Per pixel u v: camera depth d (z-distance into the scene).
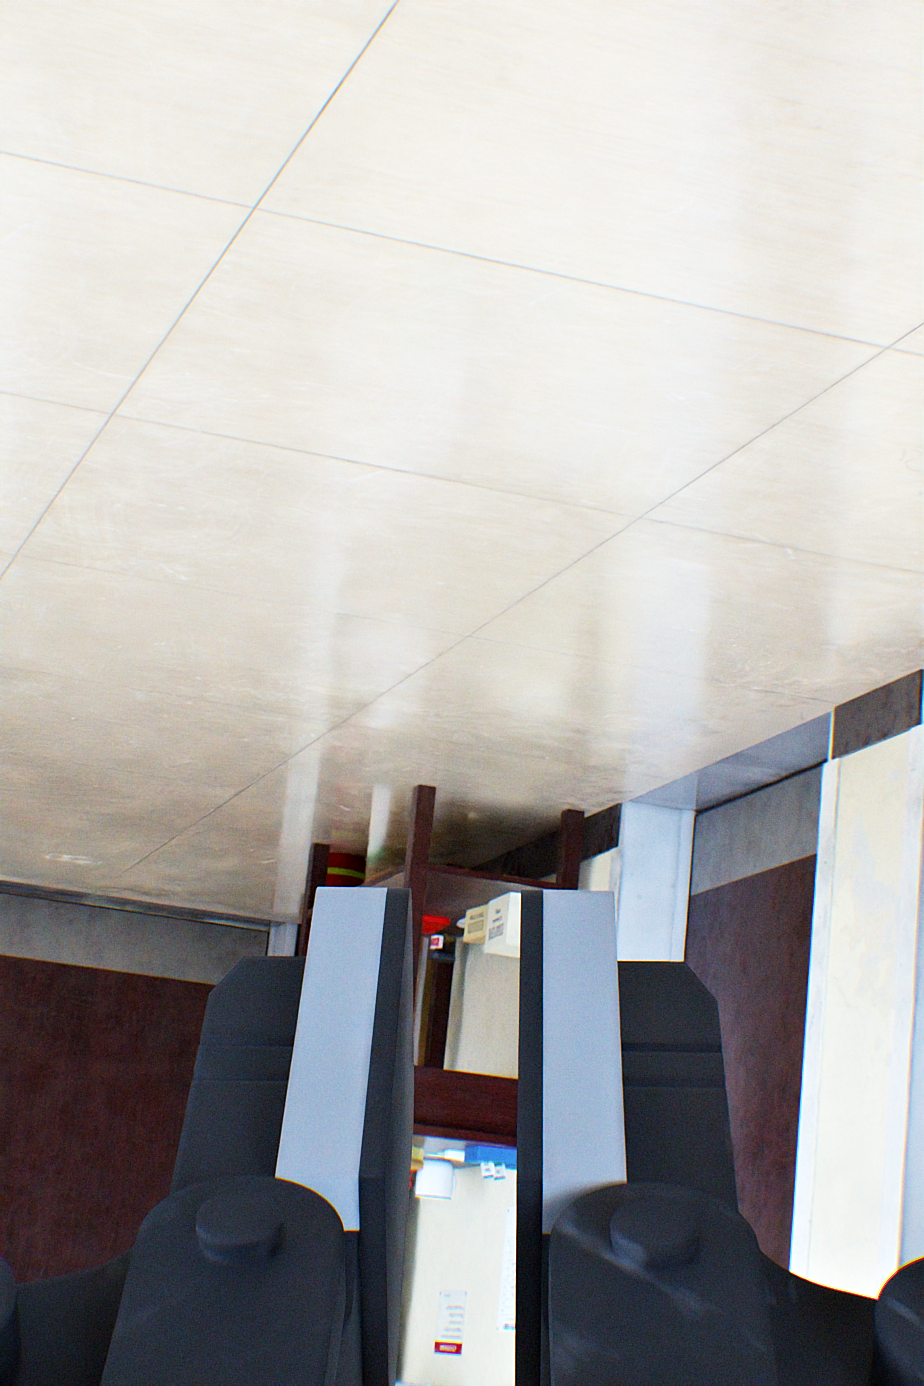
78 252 3.362
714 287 3.274
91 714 5.781
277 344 3.597
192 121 2.976
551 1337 0.155
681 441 3.804
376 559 4.491
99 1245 7.981
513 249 3.224
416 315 3.452
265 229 3.238
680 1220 0.160
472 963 6.931
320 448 3.982
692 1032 0.188
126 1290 0.157
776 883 5.643
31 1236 7.927
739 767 5.670
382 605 4.753
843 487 3.924
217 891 7.777
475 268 3.290
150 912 8.259
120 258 3.367
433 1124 5.994
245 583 4.704
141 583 4.768
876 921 4.825
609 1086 0.176
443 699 5.358
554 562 4.411
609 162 2.973
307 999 0.185
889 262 3.155
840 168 2.933
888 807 4.854
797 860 5.564
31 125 3.026
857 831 4.956
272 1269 0.158
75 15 2.767
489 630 4.841
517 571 4.479
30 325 3.618
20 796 6.717
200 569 4.648
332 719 5.611
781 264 3.190
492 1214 6.477
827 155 2.906
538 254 3.231
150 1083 8.120
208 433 3.967
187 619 4.968
